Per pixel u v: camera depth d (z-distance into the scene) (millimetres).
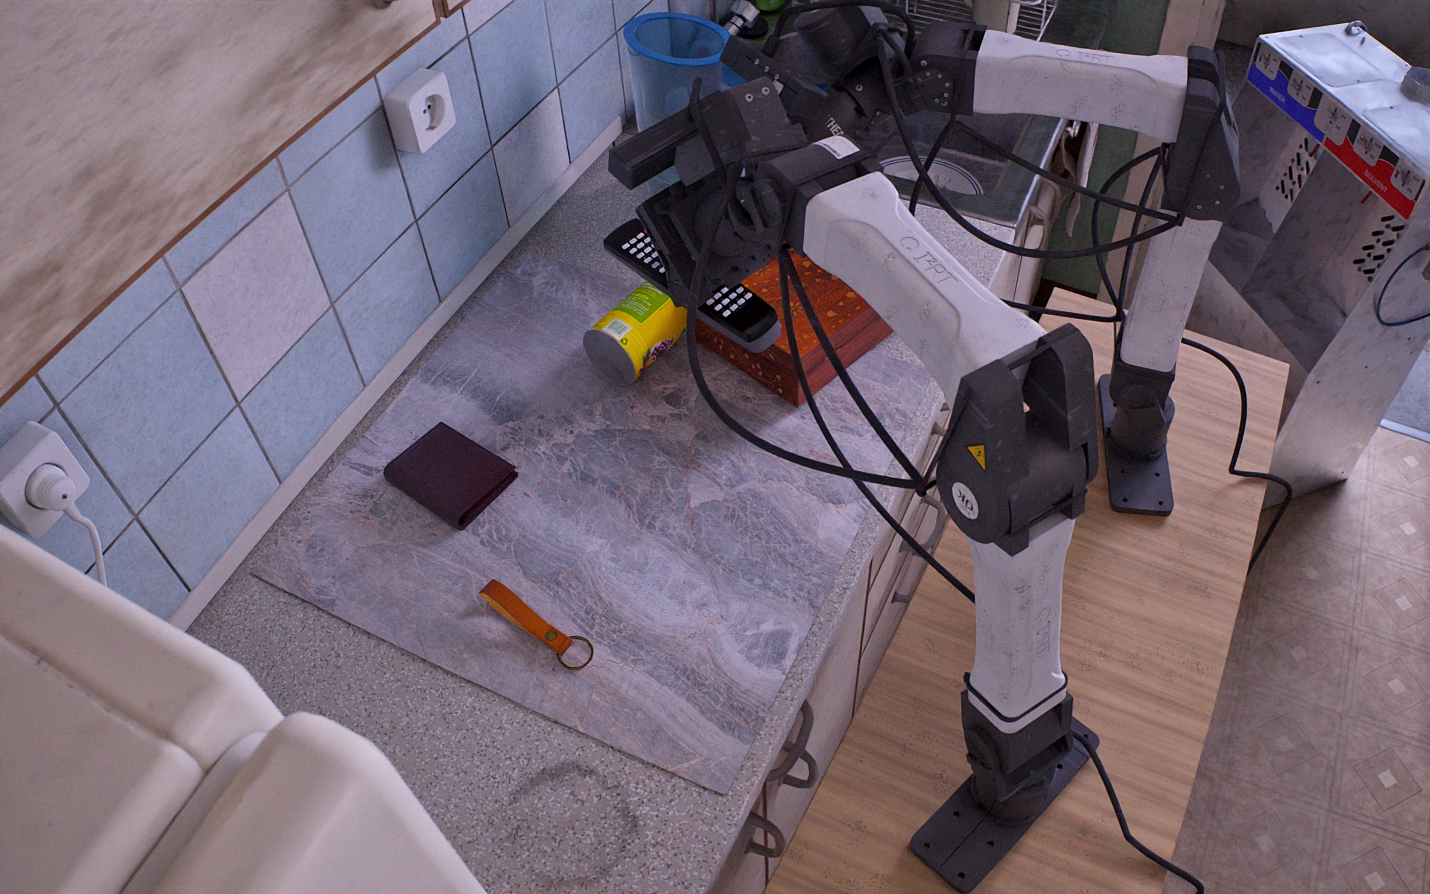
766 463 1129
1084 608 1052
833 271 745
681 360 1231
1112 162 2111
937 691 1002
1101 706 981
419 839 363
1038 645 761
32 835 304
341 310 1111
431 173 1176
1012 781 859
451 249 1260
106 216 480
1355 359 1777
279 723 337
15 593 365
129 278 505
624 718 948
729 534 1072
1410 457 2167
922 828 906
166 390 915
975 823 906
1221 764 1754
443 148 1180
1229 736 1787
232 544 1055
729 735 933
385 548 1078
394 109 1063
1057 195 1803
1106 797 923
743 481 1115
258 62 536
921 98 906
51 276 461
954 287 672
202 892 296
